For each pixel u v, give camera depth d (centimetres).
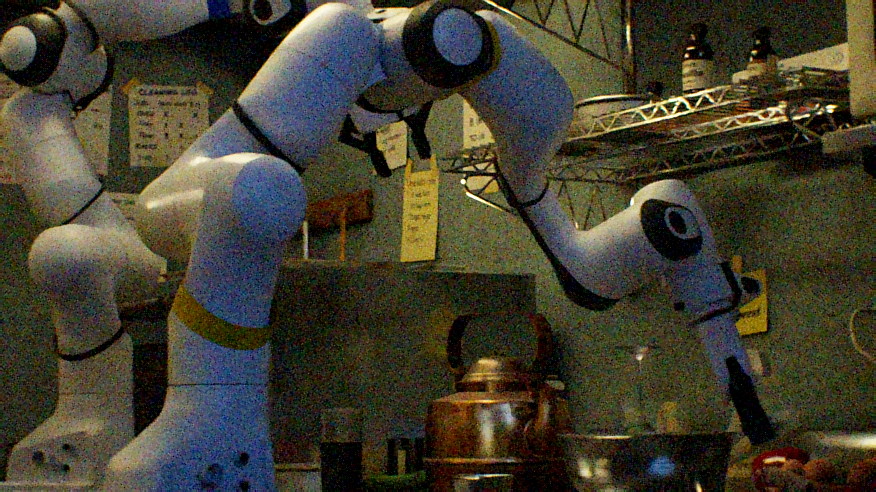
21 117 274.2
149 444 190.5
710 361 229.8
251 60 459.6
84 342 265.6
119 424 266.6
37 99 275.8
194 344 194.5
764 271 293.1
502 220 362.8
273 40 460.1
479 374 257.2
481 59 210.9
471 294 328.5
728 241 301.5
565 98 222.4
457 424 252.1
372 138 260.1
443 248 382.6
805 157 285.6
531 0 356.4
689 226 230.6
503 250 362.1
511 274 333.1
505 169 227.6
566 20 345.5
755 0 297.5
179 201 196.9
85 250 261.8
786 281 288.5
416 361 321.7
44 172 271.2
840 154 217.6
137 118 442.8
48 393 425.9
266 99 202.0
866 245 272.9
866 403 271.6
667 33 317.9
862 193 274.1
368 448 315.5
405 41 209.1
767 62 259.9
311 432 310.3
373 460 315.8
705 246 235.0
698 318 233.9
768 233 292.7
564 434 222.6
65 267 260.2
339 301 315.1
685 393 309.9
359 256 415.3
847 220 276.8
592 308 234.6
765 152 292.2
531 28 356.1
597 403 332.3
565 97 222.5
